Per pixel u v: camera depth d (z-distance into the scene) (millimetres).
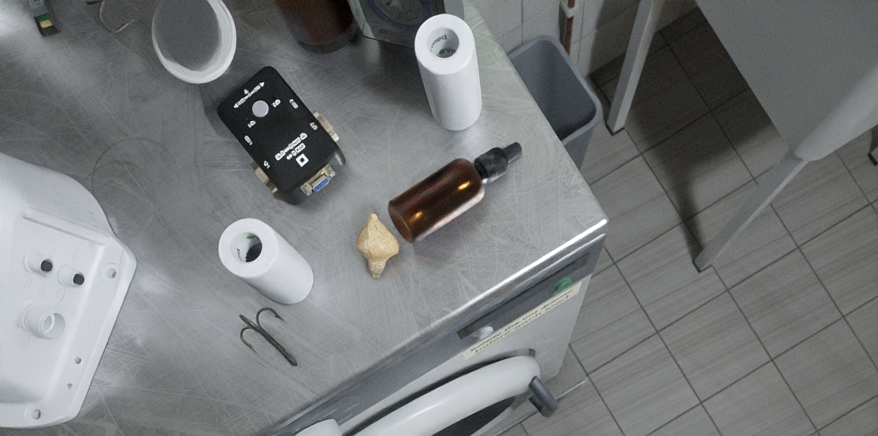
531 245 493
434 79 436
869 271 1436
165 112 514
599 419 1449
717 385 1440
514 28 1193
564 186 495
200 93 514
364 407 598
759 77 909
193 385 501
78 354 497
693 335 1449
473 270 495
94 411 504
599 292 1465
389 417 679
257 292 503
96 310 498
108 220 512
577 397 1455
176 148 512
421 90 505
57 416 496
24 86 521
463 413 718
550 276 530
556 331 823
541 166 496
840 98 785
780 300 1443
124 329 506
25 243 436
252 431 497
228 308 503
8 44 524
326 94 509
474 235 496
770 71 879
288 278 457
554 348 951
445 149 501
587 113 1212
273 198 506
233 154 510
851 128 832
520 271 493
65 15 523
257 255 462
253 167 492
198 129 512
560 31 1278
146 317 506
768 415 1430
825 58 772
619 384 1451
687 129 1475
